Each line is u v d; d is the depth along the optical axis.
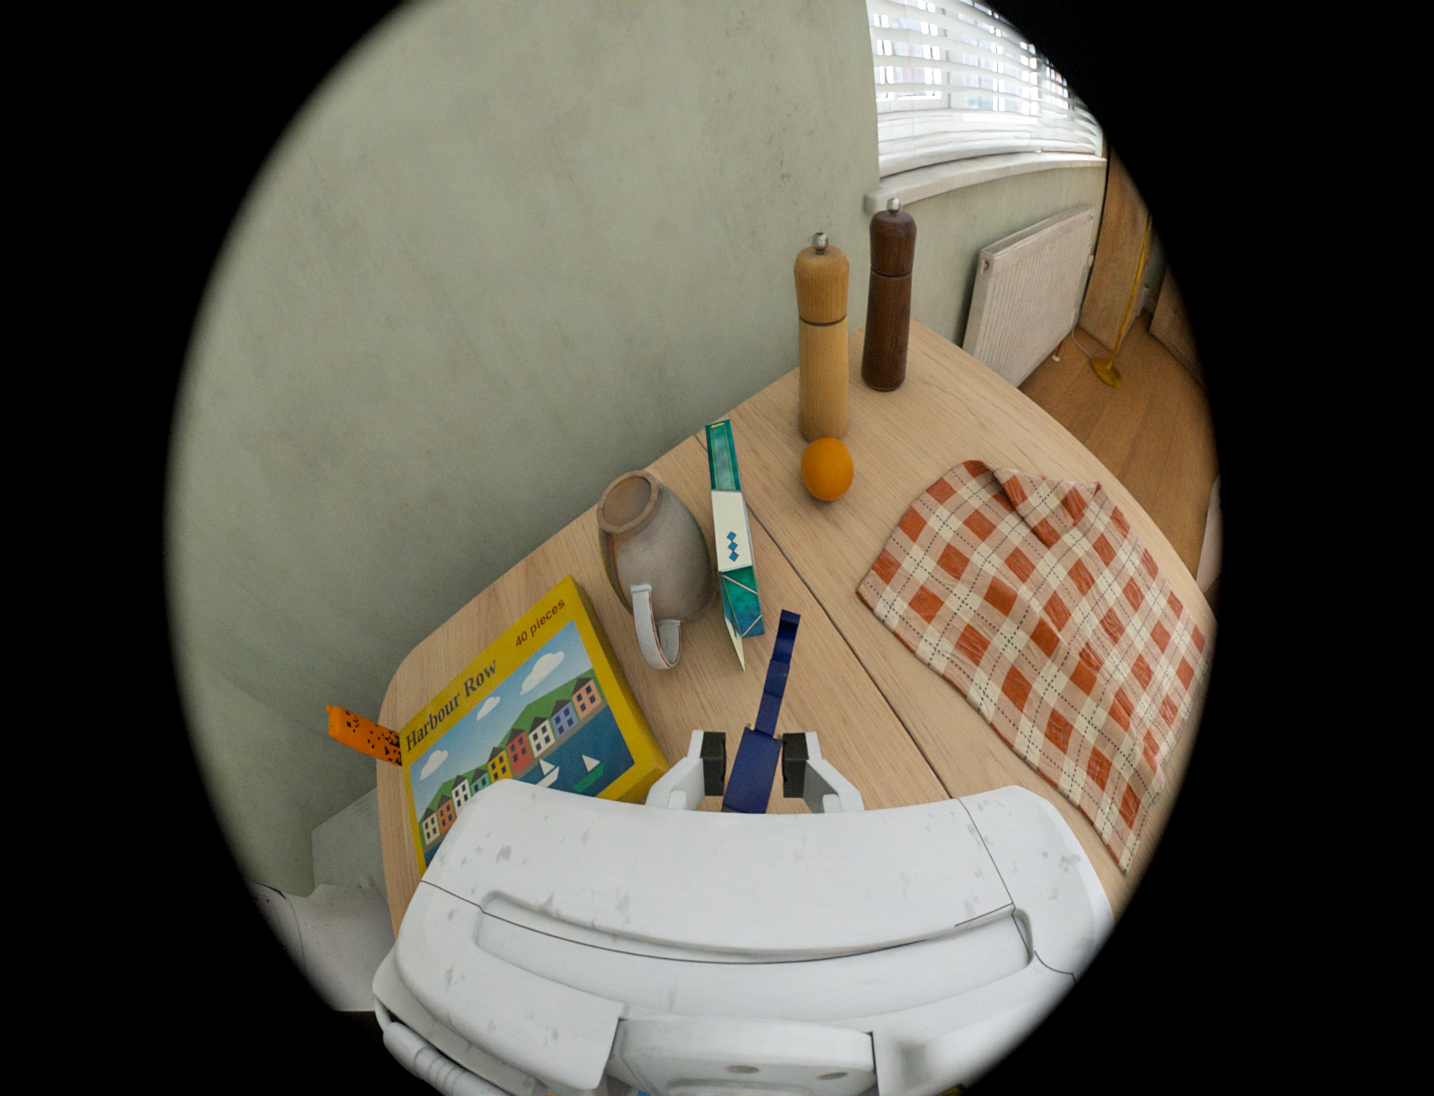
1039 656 0.209
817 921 0.068
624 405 0.517
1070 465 0.274
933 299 0.690
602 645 0.288
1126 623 0.190
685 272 0.442
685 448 0.430
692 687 0.291
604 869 0.085
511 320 0.376
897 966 0.054
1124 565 0.209
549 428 0.480
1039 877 0.055
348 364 0.298
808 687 0.266
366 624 0.483
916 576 0.280
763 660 0.286
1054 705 0.194
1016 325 0.811
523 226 0.324
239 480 0.260
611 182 0.338
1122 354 1.111
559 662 0.284
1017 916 0.052
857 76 0.342
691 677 0.296
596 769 0.235
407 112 0.195
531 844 0.091
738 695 0.278
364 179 0.209
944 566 0.276
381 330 0.302
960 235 0.607
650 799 0.117
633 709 0.260
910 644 0.255
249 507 0.284
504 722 0.270
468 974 0.054
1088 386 1.106
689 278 0.449
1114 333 1.083
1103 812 0.139
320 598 0.412
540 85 0.244
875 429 0.368
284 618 0.384
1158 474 0.804
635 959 0.065
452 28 0.164
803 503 0.349
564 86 0.254
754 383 0.607
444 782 0.256
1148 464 0.842
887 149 0.580
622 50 0.251
